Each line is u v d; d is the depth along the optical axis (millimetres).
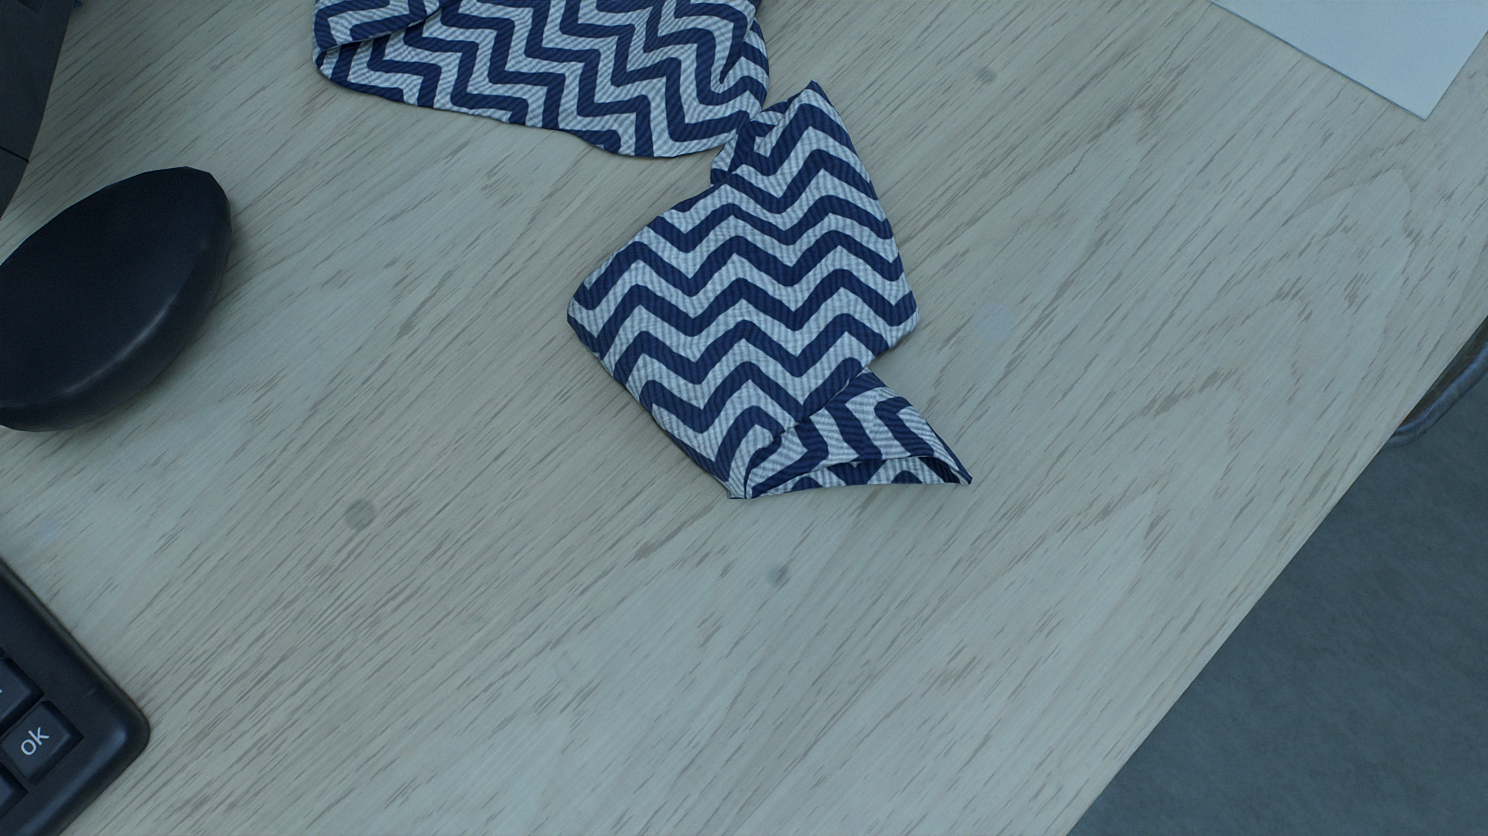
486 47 477
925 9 483
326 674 394
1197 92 466
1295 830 1062
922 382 426
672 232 431
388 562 407
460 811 378
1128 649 391
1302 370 424
